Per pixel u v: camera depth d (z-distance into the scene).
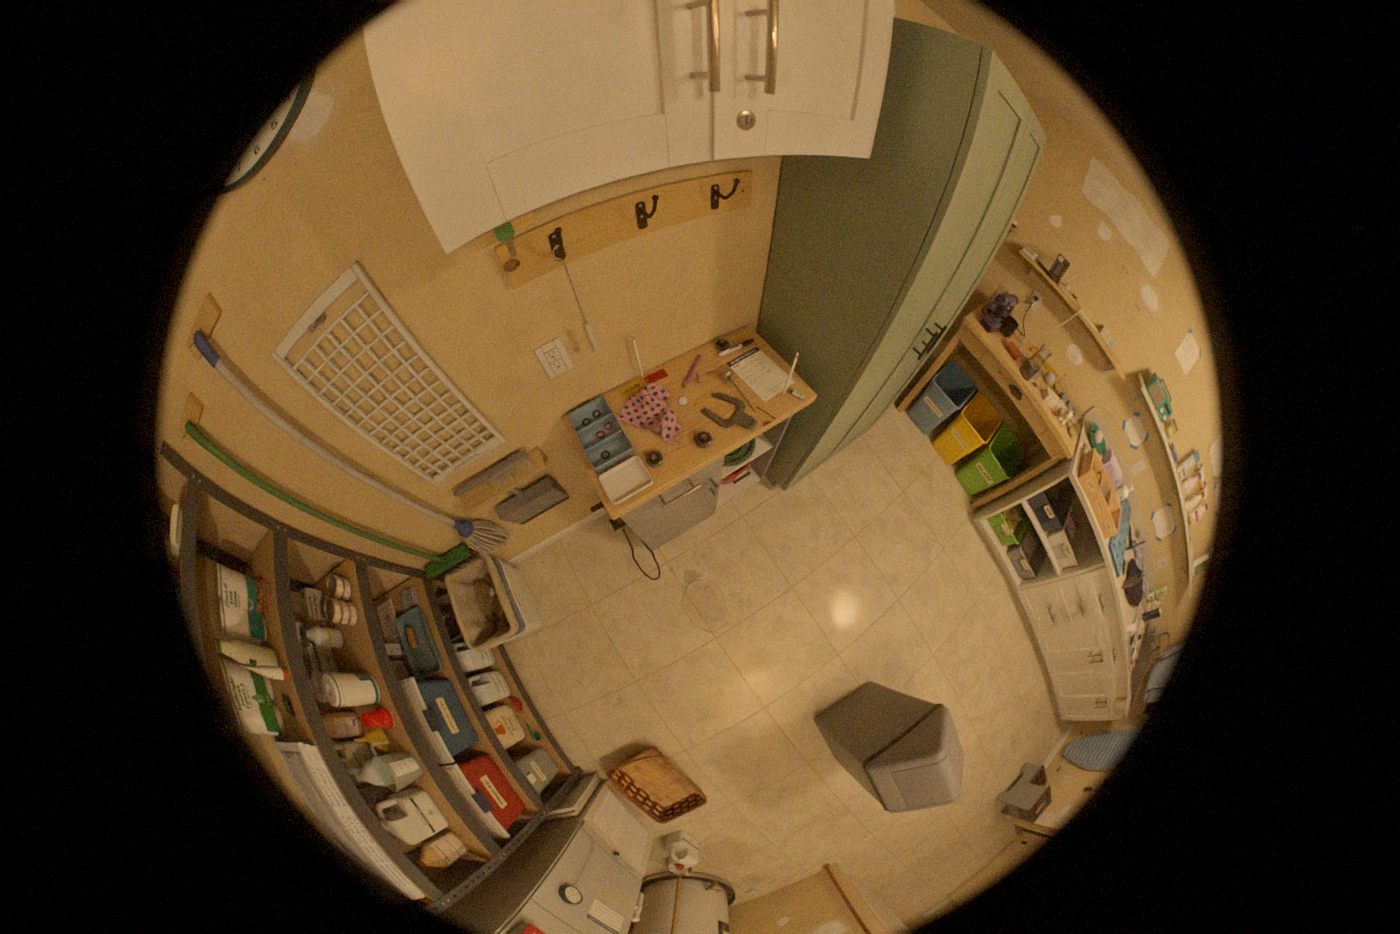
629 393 0.970
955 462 1.770
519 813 0.567
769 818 0.913
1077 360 0.838
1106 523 0.576
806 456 1.283
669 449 0.885
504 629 1.227
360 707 0.461
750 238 0.768
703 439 0.866
